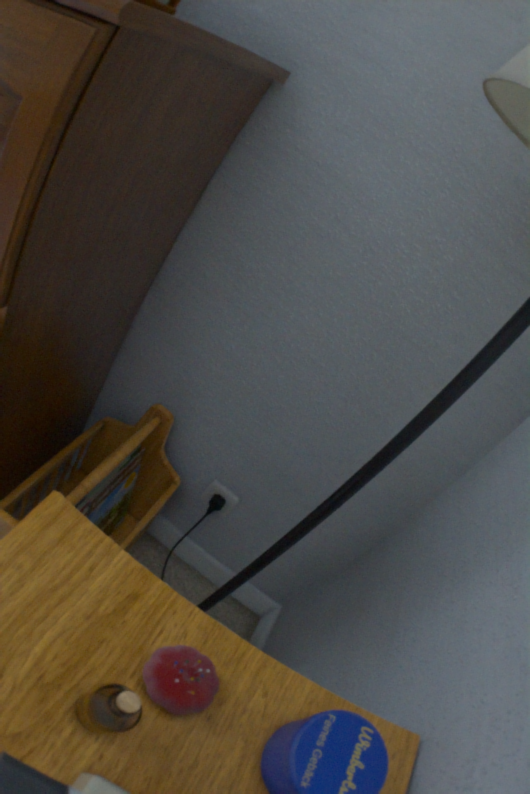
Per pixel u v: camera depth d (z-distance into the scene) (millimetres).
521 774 267
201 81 536
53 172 434
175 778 275
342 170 749
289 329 904
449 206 714
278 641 1070
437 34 590
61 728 260
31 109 383
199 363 1005
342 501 635
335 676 722
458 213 713
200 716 334
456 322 790
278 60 695
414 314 811
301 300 872
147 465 1112
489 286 744
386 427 918
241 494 1118
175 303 965
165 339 1010
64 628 329
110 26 331
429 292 786
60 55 348
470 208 703
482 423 845
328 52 664
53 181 445
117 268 754
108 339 941
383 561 938
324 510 652
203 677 331
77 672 306
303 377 935
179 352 1011
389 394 888
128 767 263
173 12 432
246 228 849
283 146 763
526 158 632
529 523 590
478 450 869
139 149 548
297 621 1076
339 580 1062
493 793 271
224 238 872
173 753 293
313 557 1129
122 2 298
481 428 850
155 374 1058
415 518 959
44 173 426
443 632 578
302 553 1135
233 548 1212
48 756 235
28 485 866
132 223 687
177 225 845
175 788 267
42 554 366
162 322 995
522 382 787
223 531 1196
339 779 293
